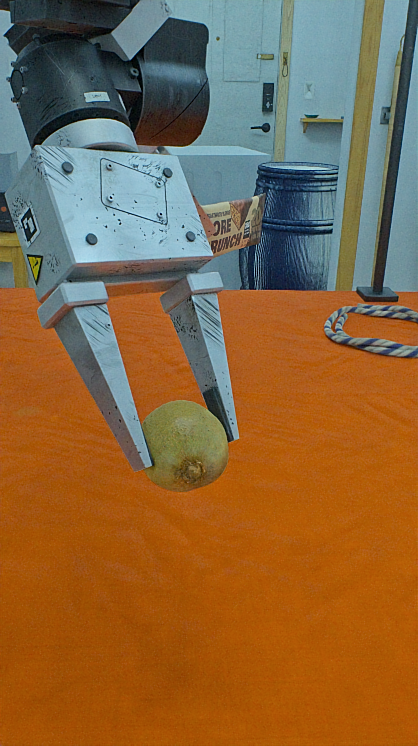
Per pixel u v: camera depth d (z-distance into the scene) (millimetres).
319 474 606
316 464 623
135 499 562
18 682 386
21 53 362
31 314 1020
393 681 393
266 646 416
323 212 2906
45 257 335
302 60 4395
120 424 324
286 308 1079
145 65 381
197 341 371
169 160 378
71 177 331
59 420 694
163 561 489
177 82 394
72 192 329
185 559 491
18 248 2060
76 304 318
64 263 321
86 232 325
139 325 983
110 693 380
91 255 322
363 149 2375
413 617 442
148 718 366
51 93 349
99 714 367
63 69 351
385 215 1086
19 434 664
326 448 652
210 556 495
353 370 840
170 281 371
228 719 366
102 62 368
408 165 2423
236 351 893
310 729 362
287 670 399
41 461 616
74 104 348
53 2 340
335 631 429
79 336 324
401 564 492
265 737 357
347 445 658
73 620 432
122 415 321
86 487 578
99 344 323
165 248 353
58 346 895
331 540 517
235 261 3523
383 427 696
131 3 411
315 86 4464
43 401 736
